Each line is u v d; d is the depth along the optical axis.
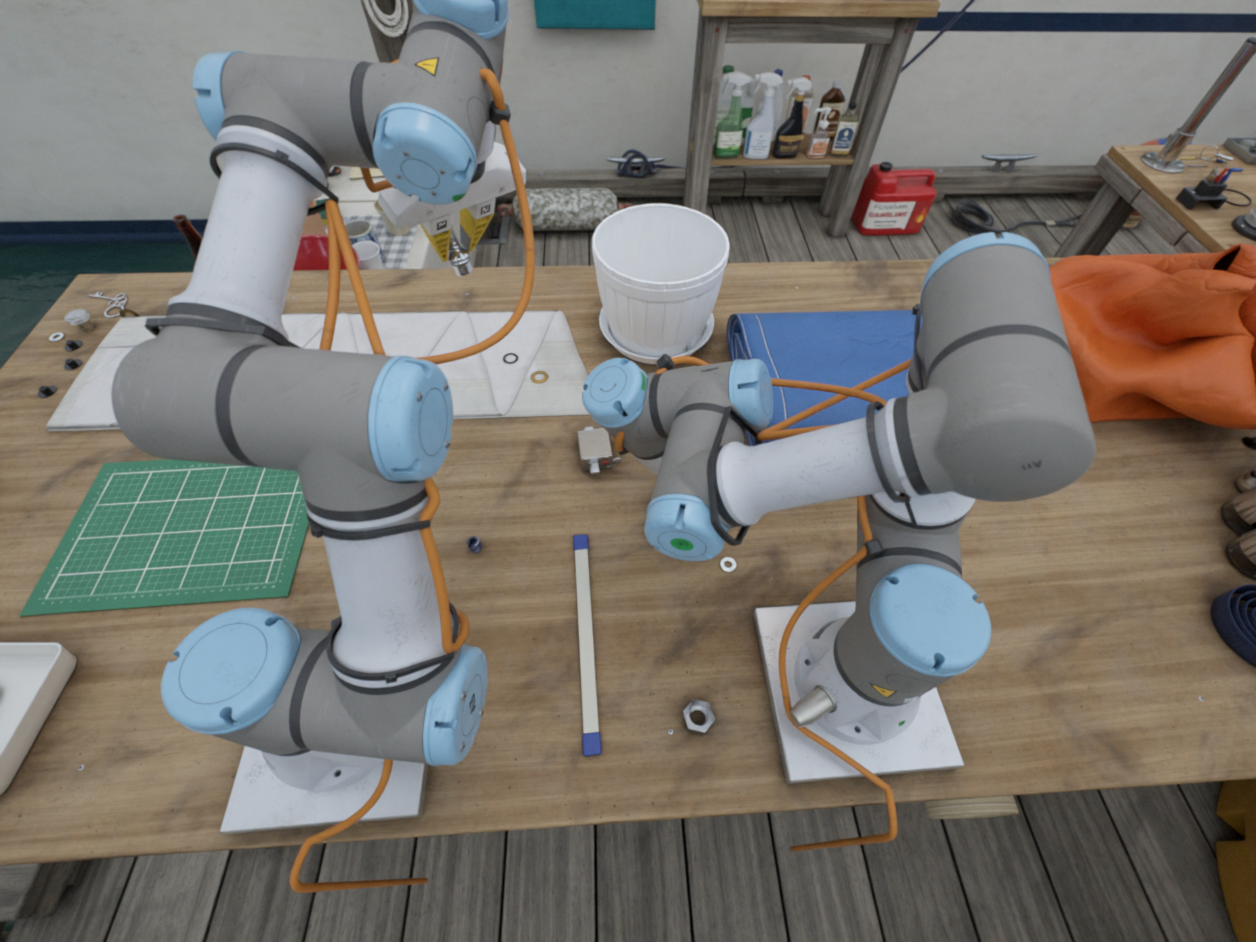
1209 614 0.694
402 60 0.370
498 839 1.199
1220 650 0.669
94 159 2.658
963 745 0.603
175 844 0.537
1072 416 0.277
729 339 0.944
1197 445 0.848
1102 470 0.817
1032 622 0.683
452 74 0.368
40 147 2.602
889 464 0.332
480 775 0.576
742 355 0.846
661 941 1.109
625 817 0.558
